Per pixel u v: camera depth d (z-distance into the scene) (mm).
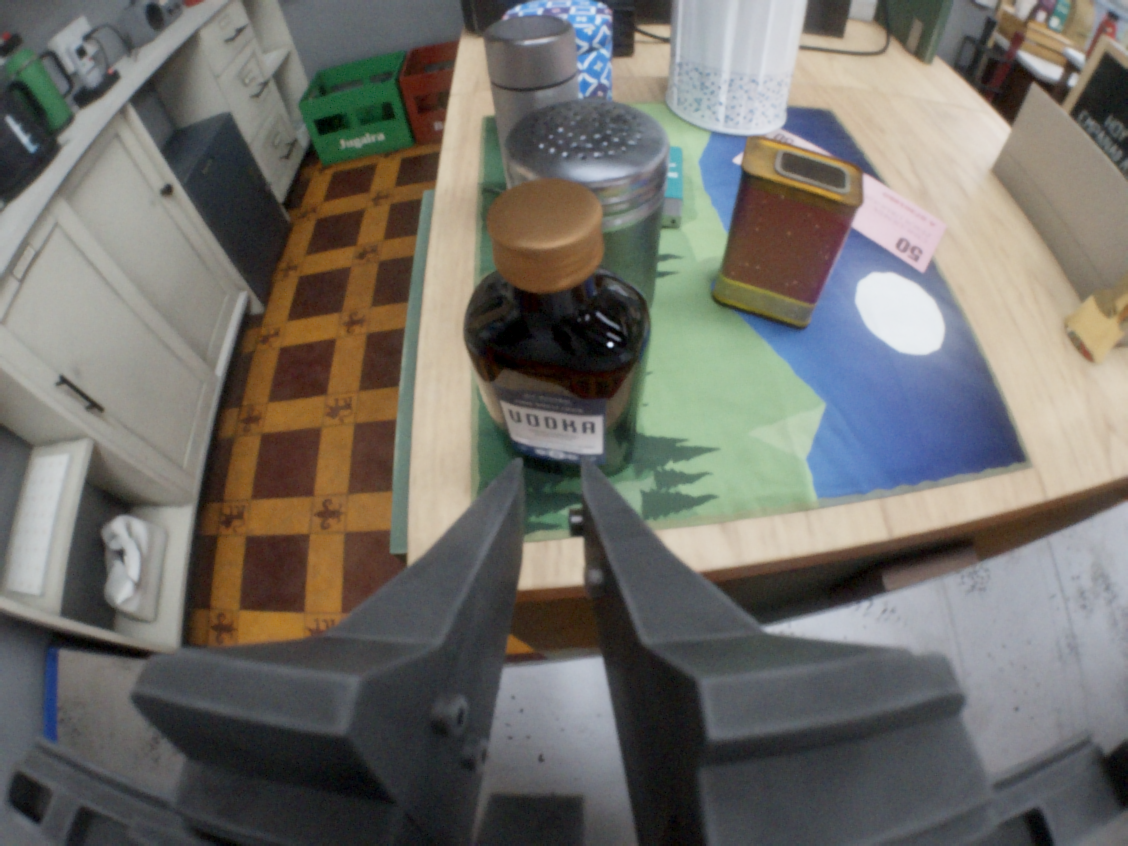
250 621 1142
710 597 70
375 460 1327
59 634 829
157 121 1238
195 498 1186
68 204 759
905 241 314
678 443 257
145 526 1038
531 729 160
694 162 358
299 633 1128
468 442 266
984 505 228
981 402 255
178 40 972
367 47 1812
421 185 1836
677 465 252
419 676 56
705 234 322
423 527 247
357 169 1937
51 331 731
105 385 895
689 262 311
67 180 738
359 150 1944
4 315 604
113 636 805
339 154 1944
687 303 297
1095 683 135
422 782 56
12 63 554
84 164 780
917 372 267
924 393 260
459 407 276
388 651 56
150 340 1055
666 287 303
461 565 79
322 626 1135
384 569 1195
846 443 251
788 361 275
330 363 1481
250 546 1235
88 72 762
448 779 65
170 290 1156
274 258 1691
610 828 142
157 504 1173
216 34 1160
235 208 1422
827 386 266
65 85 810
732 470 249
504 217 137
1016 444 241
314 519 1261
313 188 1910
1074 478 227
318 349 1510
